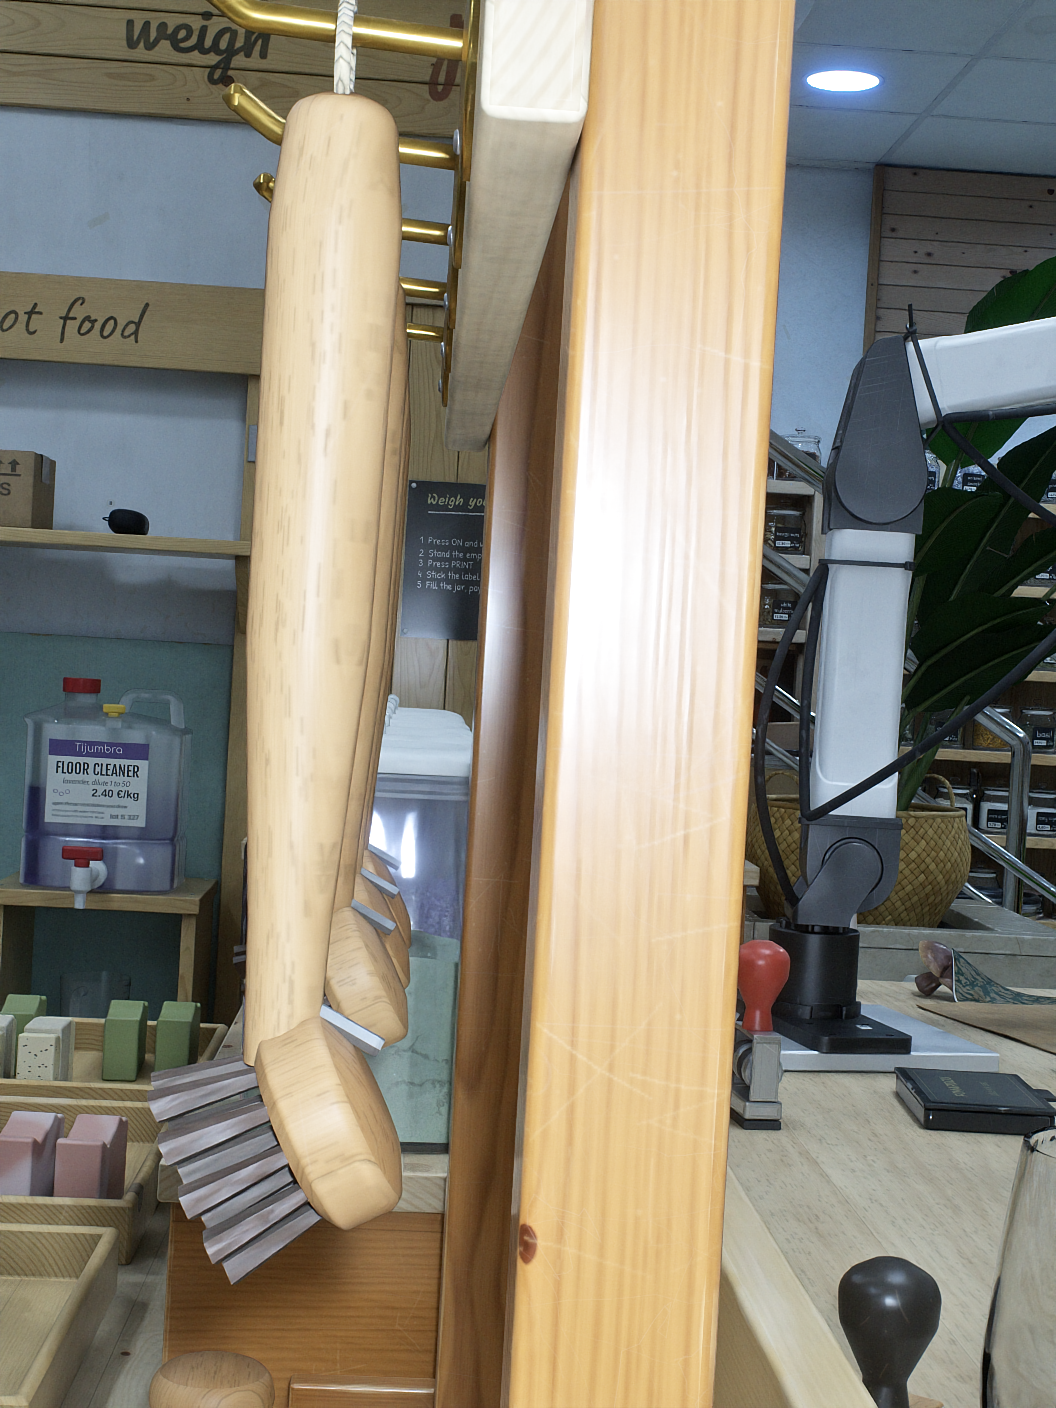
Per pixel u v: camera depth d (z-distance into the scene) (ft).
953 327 22.259
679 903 1.204
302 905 1.379
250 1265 1.374
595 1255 1.206
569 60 1.126
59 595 11.495
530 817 2.778
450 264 1.994
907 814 11.008
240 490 11.537
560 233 2.765
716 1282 1.213
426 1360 3.114
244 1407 2.547
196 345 11.272
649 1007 1.205
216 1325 3.096
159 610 11.526
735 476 1.201
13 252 11.446
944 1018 5.339
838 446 4.872
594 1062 1.204
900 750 21.619
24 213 11.446
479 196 1.329
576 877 1.201
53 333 11.230
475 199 1.346
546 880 1.202
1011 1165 3.718
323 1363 3.106
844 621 4.735
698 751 1.203
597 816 1.201
